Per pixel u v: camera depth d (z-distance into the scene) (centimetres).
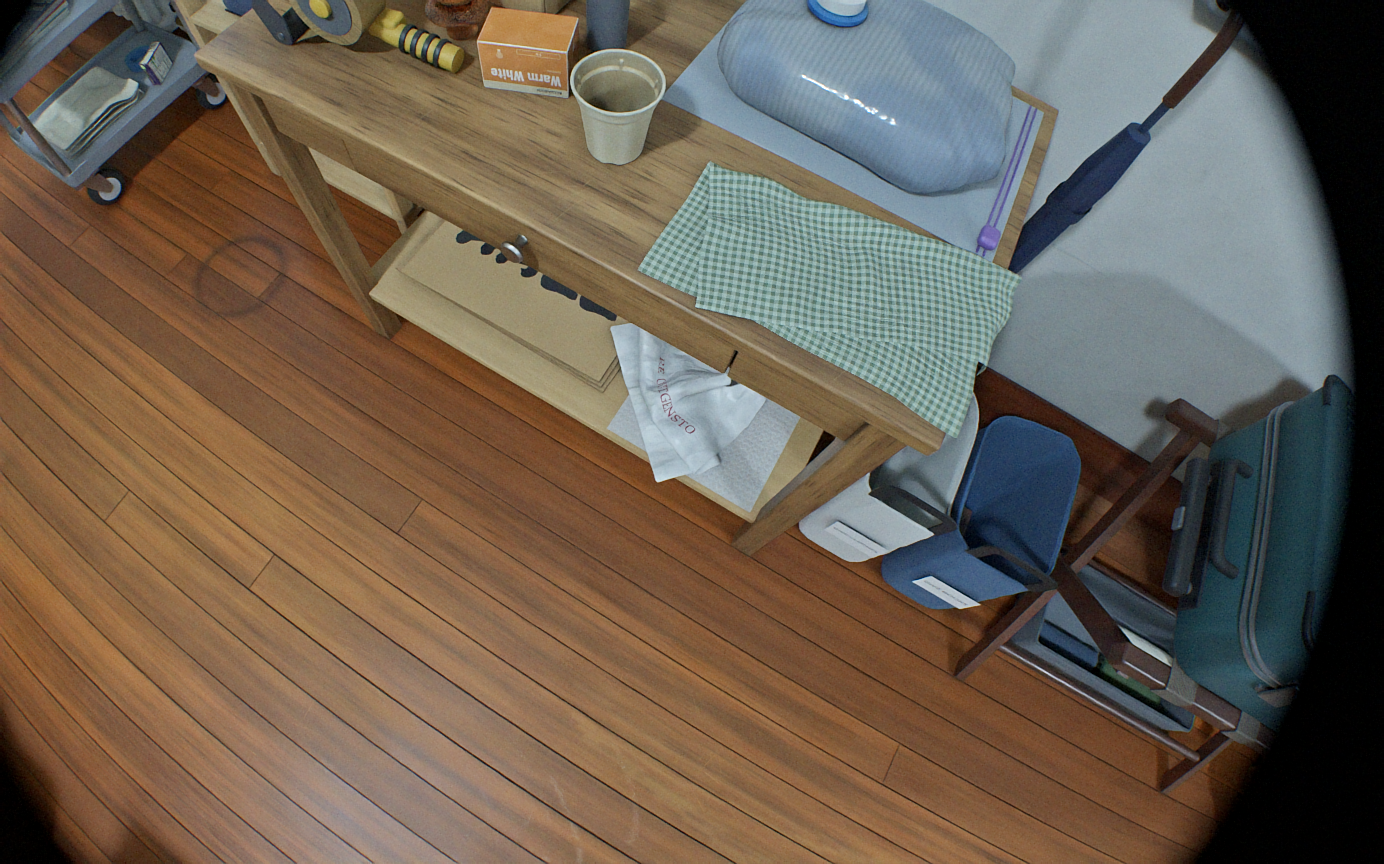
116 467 123.9
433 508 125.4
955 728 114.6
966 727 114.8
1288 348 82.3
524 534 124.5
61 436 125.5
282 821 101.8
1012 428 107.9
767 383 69.3
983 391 129.9
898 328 60.8
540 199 64.5
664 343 118.4
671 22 76.7
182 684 109.1
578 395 117.1
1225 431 84.3
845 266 63.3
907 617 122.5
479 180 65.0
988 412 134.4
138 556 117.4
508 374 117.9
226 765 104.5
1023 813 108.8
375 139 66.5
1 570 113.3
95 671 108.2
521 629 117.6
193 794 101.9
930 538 105.6
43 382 130.0
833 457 72.6
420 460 129.0
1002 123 62.7
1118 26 65.7
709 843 105.3
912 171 62.7
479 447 130.8
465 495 126.8
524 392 136.2
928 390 58.5
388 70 70.8
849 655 119.1
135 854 96.3
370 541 122.1
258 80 69.4
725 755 111.2
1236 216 73.8
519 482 128.5
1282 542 60.9
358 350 137.7
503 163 66.0
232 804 102.0
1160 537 131.8
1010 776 111.4
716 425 116.0
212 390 132.0
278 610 115.8
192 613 114.2
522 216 63.5
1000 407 130.9
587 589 121.1
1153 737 106.4
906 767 111.6
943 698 116.7
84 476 122.6
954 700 116.7
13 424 125.6
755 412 116.9
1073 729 115.1
